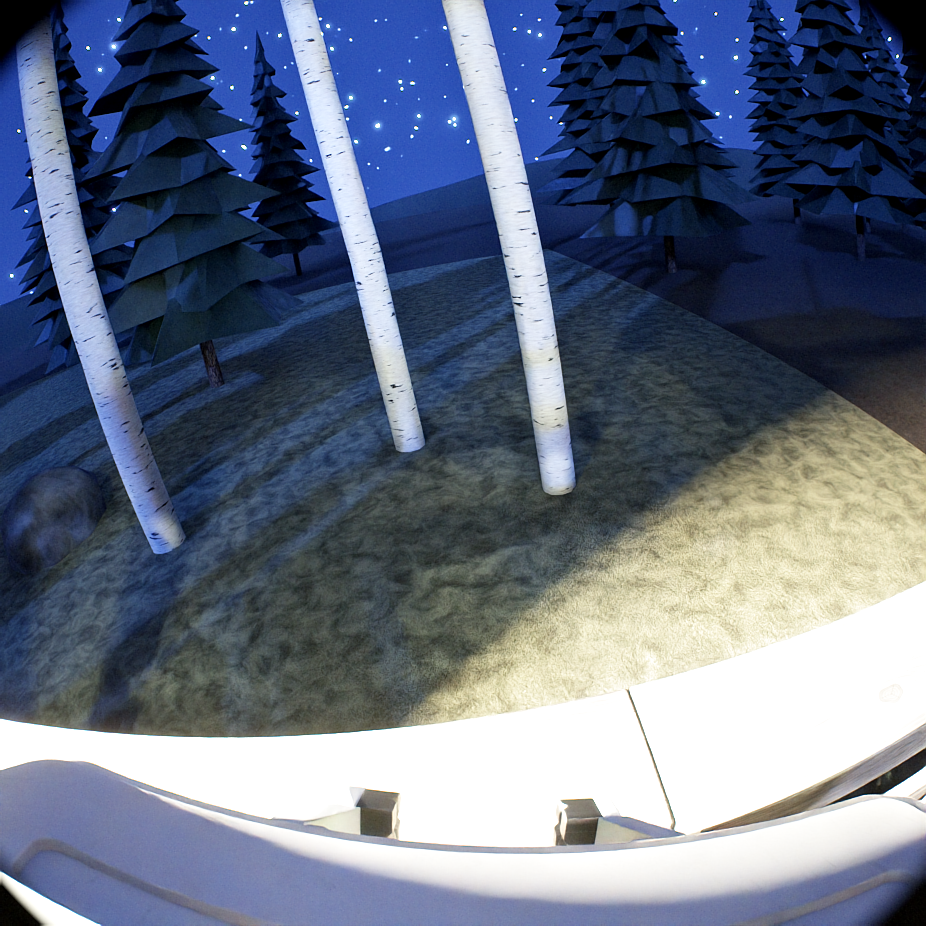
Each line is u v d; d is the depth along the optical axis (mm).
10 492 4094
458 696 1641
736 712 370
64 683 1805
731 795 307
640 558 2080
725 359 3865
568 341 4772
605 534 2259
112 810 73
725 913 56
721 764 333
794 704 358
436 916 62
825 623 1547
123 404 2365
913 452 2290
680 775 335
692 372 3714
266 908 58
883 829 66
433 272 10387
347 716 1619
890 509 1956
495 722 416
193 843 71
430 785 369
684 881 68
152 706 1696
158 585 2408
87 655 1969
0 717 1587
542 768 368
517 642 1812
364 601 2128
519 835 320
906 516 1882
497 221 2049
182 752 409
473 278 8849
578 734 390
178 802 86
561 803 129
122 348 11310
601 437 3041
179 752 409
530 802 343
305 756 404
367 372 4894
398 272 11416
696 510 2283
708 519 2209
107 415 2326
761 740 340
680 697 399
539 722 408
